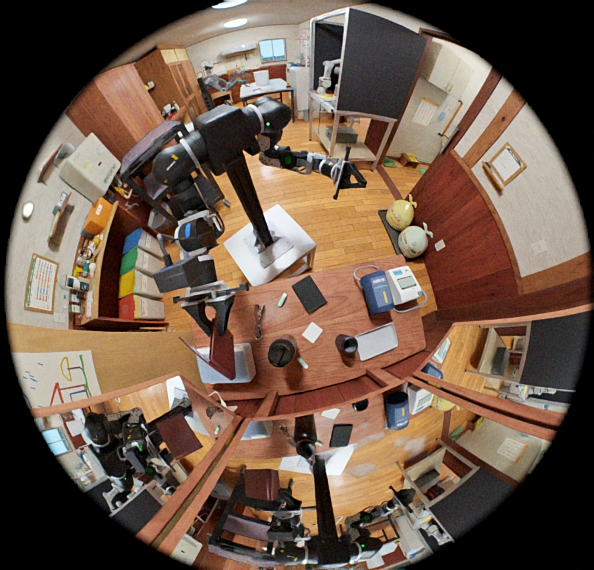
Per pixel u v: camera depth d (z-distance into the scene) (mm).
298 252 948
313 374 558
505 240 454
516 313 408
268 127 303
